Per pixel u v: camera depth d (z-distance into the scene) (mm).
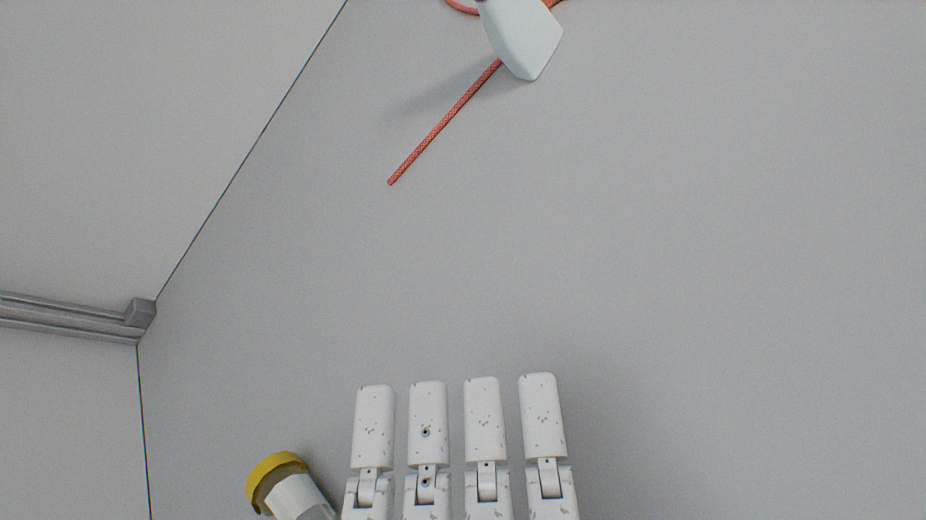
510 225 309
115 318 636
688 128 253
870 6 216
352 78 497
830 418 184
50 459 475
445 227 346
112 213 569
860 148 203
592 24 315
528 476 154
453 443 288
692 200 241
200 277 590
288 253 474
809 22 231
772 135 226
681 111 259
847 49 217
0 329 550
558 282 275
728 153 237
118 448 528
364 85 477
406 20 463
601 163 280
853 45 216
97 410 547
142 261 621
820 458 182
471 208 335
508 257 303
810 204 208
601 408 239
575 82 310
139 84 507
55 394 531
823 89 218
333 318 398
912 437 169
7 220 520
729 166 234
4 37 435
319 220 456
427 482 156
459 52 396
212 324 532
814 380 190
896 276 184
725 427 204
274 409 412
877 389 178
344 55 523
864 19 216
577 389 250
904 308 180
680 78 265
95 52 474
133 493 500
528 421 162
